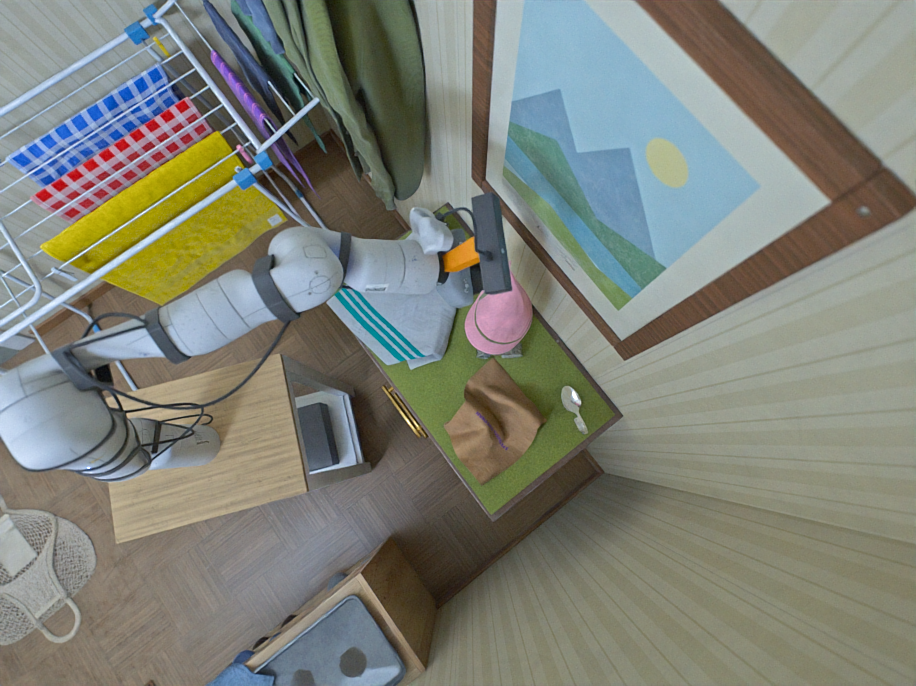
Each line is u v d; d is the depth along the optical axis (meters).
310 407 1.802
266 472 1.199
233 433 1.217
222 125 1.841
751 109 0.383
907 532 0.591
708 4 0.372
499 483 1.215
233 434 1.217
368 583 1.409
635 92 0.491
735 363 0.672
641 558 1.060
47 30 1.265
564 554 1.422
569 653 0.919
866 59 0.319
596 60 0.508
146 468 0.922
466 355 1.273
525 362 1.269
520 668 0.999
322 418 1.794
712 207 0.502
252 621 1.903
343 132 1.065
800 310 0.508
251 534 1.961
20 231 1.671
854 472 0.603
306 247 0.593
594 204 0.693
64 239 1.240
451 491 1.986
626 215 0.643
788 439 0.681
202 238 1.548
